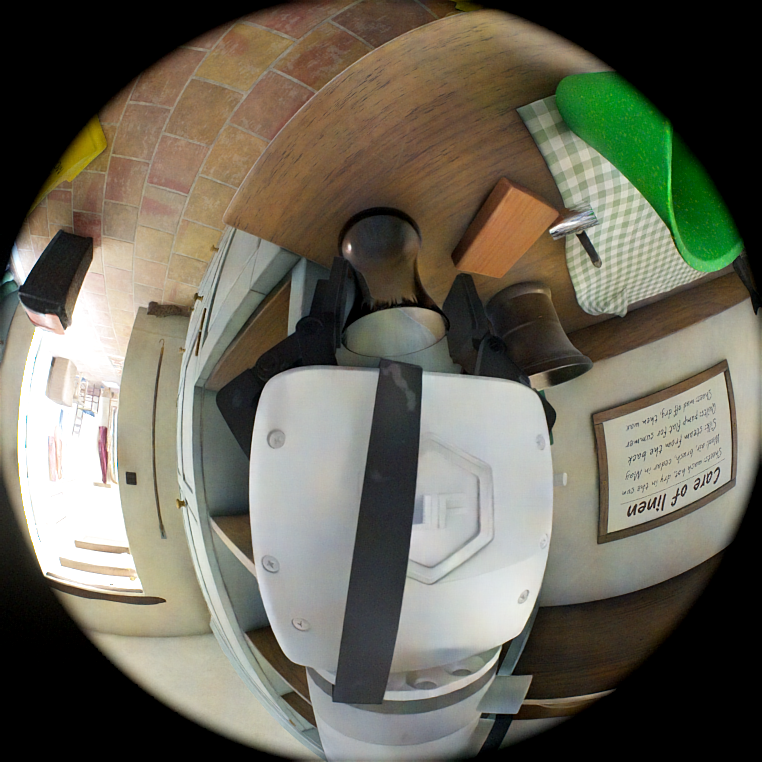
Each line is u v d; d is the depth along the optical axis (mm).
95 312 928
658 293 202
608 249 152
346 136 84
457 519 57
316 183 113
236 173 619
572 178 91
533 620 243
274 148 82
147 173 392
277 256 173
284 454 59
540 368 192
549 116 52
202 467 411
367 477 55
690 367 183
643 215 90
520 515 58
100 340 1248
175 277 1051
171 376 1292
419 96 60
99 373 1800
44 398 788
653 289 196
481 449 65
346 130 80
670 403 215
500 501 59
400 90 57
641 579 150
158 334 1249
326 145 88
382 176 114
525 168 98
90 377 1805
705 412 140
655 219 85
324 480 57
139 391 1076
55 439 958
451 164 105
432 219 151
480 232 144
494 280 226
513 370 104
